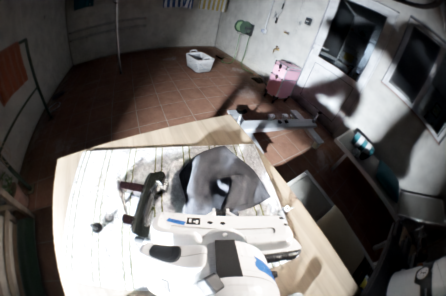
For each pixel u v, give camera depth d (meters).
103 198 0.266
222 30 3.588
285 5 1.896
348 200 1.319
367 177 1.178
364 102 1.492
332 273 0.241
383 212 1.264
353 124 1.718
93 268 0.167
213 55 3.423
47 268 0.372
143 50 3.136
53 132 1.102
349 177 1.556
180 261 0.108
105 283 0.158
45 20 0.760
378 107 1.334
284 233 0.183
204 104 1.892
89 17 1.790
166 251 0.120
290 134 1.840
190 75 2.405
